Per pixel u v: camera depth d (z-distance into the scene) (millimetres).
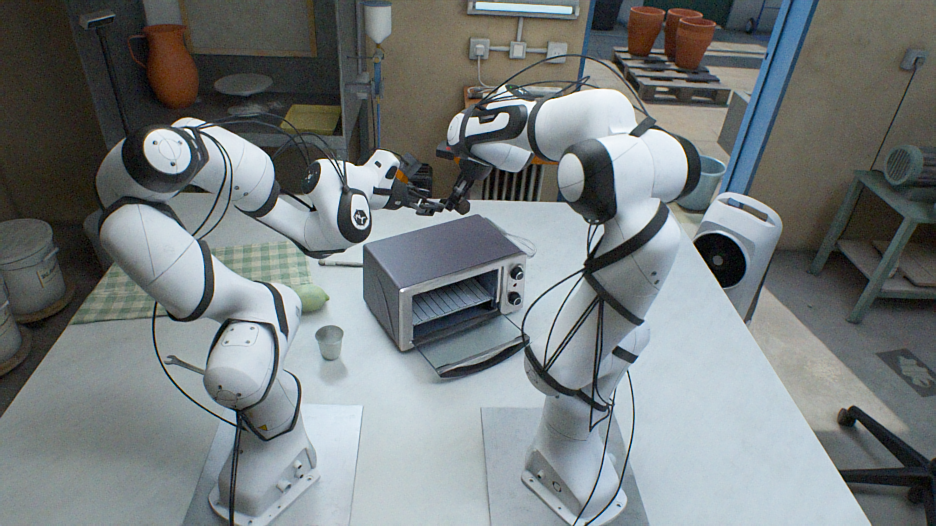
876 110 2840
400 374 1426
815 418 2309
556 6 2498
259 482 1073
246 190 1018
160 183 850
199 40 2407
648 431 1318
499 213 2074
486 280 1576
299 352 1471
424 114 2849
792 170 3032
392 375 1423
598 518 1119
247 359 908
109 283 1652
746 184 3084
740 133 3159
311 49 2431
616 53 6028
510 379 1430
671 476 1223
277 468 1090
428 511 1135
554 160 1027
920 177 2507
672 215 2122
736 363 1510
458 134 1141
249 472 1077
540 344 967
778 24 2814
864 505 1994
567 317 955
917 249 2930
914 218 2450
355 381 1401
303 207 2046
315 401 1345
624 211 819
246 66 2490
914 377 2518
